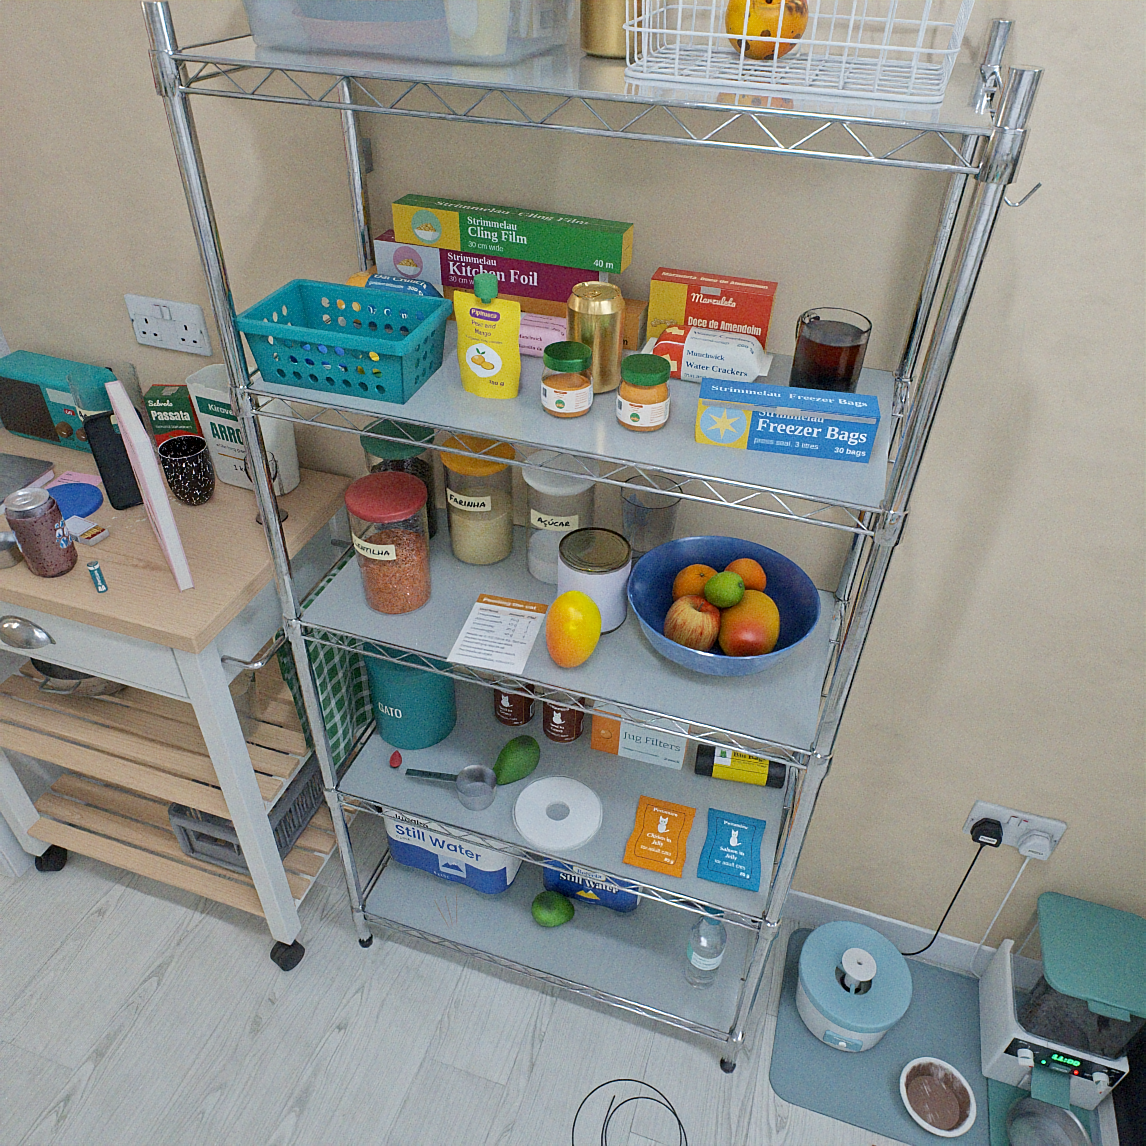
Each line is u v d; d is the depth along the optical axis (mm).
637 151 1074
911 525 1251
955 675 1378
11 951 1762
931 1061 1606
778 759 1109
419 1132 1528
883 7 916
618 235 1059
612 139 1075
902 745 1496
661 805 1470
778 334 1151
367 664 1465
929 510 1229
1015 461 1151
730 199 1073
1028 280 1023
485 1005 1703
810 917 1838
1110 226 966
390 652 1475
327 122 1175
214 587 1271
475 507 1287
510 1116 1552
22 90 1291
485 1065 1617
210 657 1260
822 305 1112
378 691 1486
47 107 1294
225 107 1207
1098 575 1207
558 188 1130
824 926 1710
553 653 1155
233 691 1696
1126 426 1083
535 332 1089
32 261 1474
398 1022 1674
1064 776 1427
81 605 1232
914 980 1763
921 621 1340
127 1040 1635
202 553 1333
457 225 1119
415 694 1472
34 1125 1521
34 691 1682
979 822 1523
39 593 1250
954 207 967
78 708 1651
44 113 1302
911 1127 1553
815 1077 1614
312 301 1092
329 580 1430
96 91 1254
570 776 1511
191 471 1374
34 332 1568
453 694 1560
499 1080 1598
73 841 1770
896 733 1485
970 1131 1551
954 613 1313
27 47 1248
